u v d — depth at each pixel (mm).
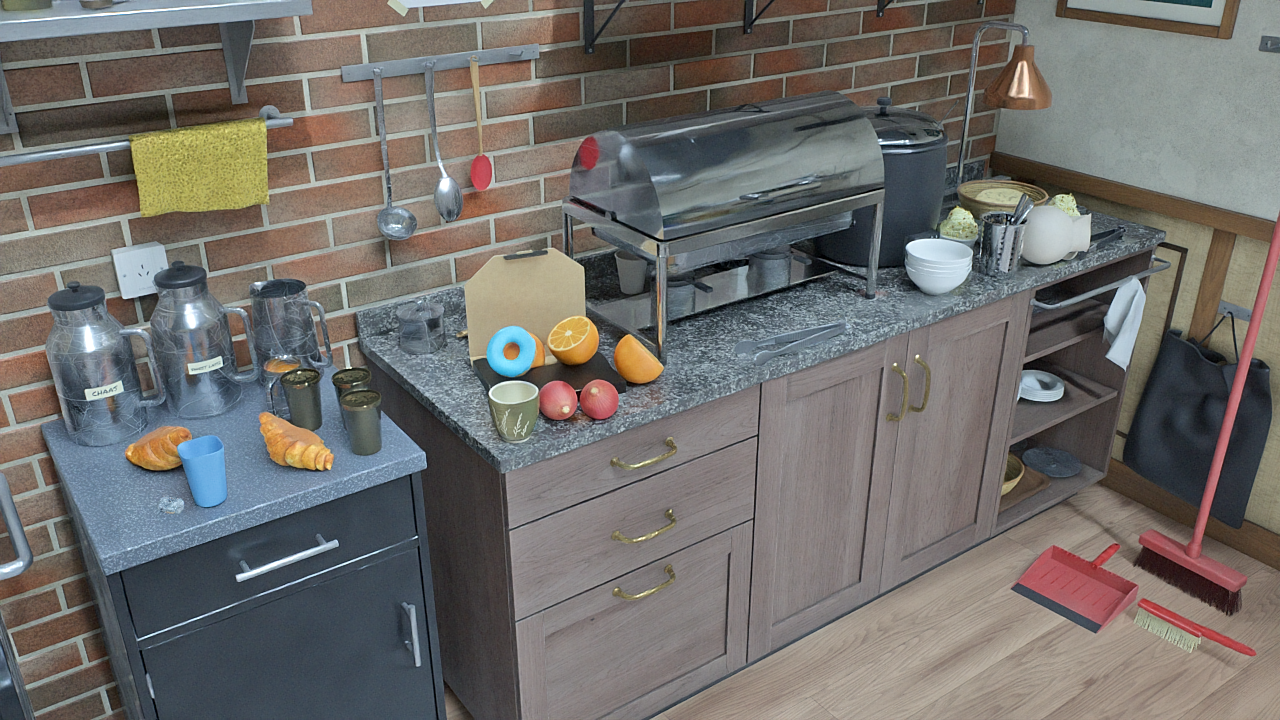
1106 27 2973
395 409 2247
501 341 2051
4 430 1965
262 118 1961
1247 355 2585
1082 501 3269
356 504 1864
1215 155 2821
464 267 2403
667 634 2296
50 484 2044
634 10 2423
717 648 2417
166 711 1791
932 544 2793
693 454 2130
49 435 1934
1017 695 2530
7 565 1621
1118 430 3266
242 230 2085
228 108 1988
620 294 2500
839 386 2337
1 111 1778
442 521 2188
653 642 2278
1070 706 2498
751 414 2189
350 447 1893
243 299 2134
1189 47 2804
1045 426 2931
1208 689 2547
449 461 2068
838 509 2499
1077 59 3067
